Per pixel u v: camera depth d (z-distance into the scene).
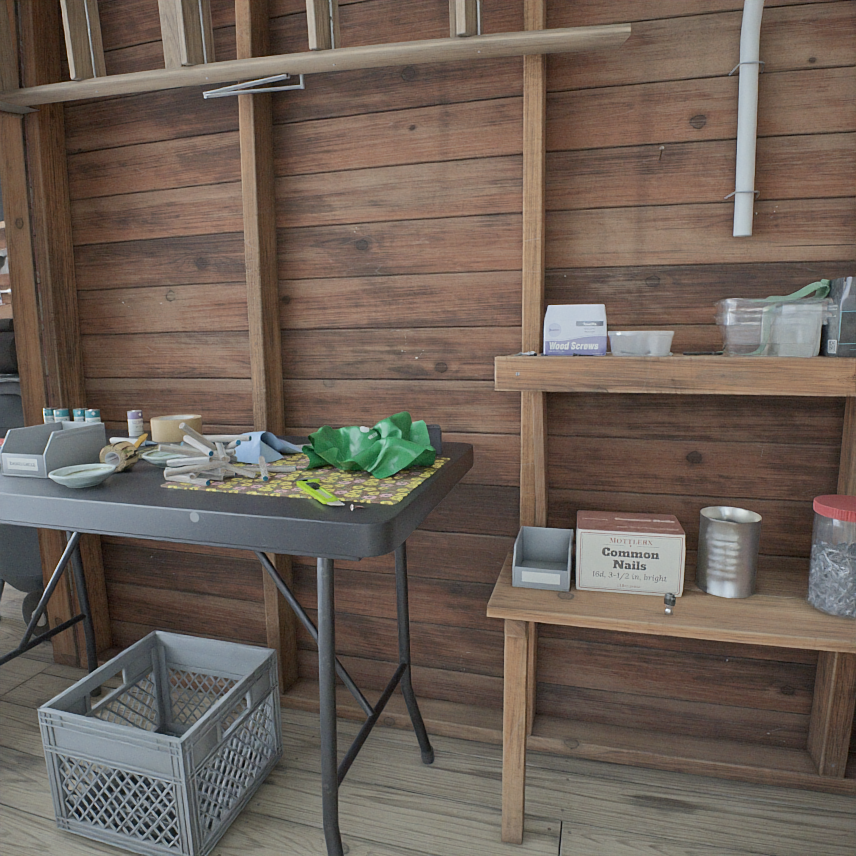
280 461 1.092
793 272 1.168
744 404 1.231
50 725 1.087
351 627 1.564
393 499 0.830
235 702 1.166
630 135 1.209
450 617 1.482
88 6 1.280
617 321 1.273
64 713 1.079
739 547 1.030
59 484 0.938
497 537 1.417
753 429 1.233
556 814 1.189
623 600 1.047
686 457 1.278
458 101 1.292
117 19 1.481
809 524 1.229
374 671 1.563
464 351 1.373
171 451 0.903
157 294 1.570
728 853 1.079
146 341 1.601
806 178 1.136
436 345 1.388
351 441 1.049
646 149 1.206
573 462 1.345
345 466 0.967
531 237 1.210
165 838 1.112
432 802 1.227
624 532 1.058
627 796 1.231
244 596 1.640
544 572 1.093
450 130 1.306
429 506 0.913
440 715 1.459
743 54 1.099
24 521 0.882
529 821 1.172
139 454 1.166
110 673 1.255
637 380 0.978
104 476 0.924
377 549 0.739
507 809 1.109
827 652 1.213
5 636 1.922
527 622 1.055
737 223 1.147
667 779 1.275
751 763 1.262
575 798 1.230
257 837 1.136
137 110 1.503
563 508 1.365
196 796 1.048
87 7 1.278
